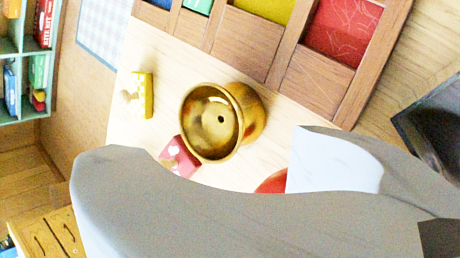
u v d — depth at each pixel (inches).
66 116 84.92
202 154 9.54
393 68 7.00
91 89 71.93
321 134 4.34
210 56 10.42
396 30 6.23
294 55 7.95
